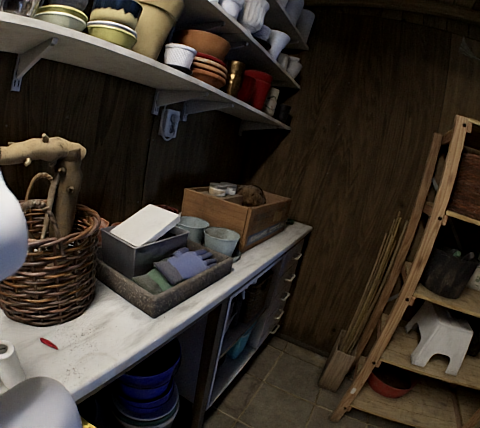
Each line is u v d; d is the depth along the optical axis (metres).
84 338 0.442
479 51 1.078
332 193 1.654
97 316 0.515
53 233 0.515
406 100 1.359
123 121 0.918
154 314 0.561
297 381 1.558
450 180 0.883
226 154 1.658
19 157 0.382
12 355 0.271
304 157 1.697
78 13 0.383
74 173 0.505
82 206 0.591
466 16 1.019
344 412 1.220
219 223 1.072
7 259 0.141
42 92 0.601
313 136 1.648
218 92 0.910
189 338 1.012
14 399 0.154
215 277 0.783
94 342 0.442
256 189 1.365
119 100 0.866
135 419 0.780
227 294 0.781
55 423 0.168
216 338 0.882
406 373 1.417
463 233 1.326
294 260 1.679
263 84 1.174
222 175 1.696
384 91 1.407
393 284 1.463
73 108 0.717
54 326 0.440
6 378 0.260
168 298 0.592
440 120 1.292
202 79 0.842
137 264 0.650
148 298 0.557
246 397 1.366
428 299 0.982
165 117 1.067
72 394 0.321
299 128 1.679
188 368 1.052
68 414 0.188
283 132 1.730
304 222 1.764
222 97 0.971
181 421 1.117
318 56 1.537
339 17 1.421
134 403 0.760
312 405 1.372
